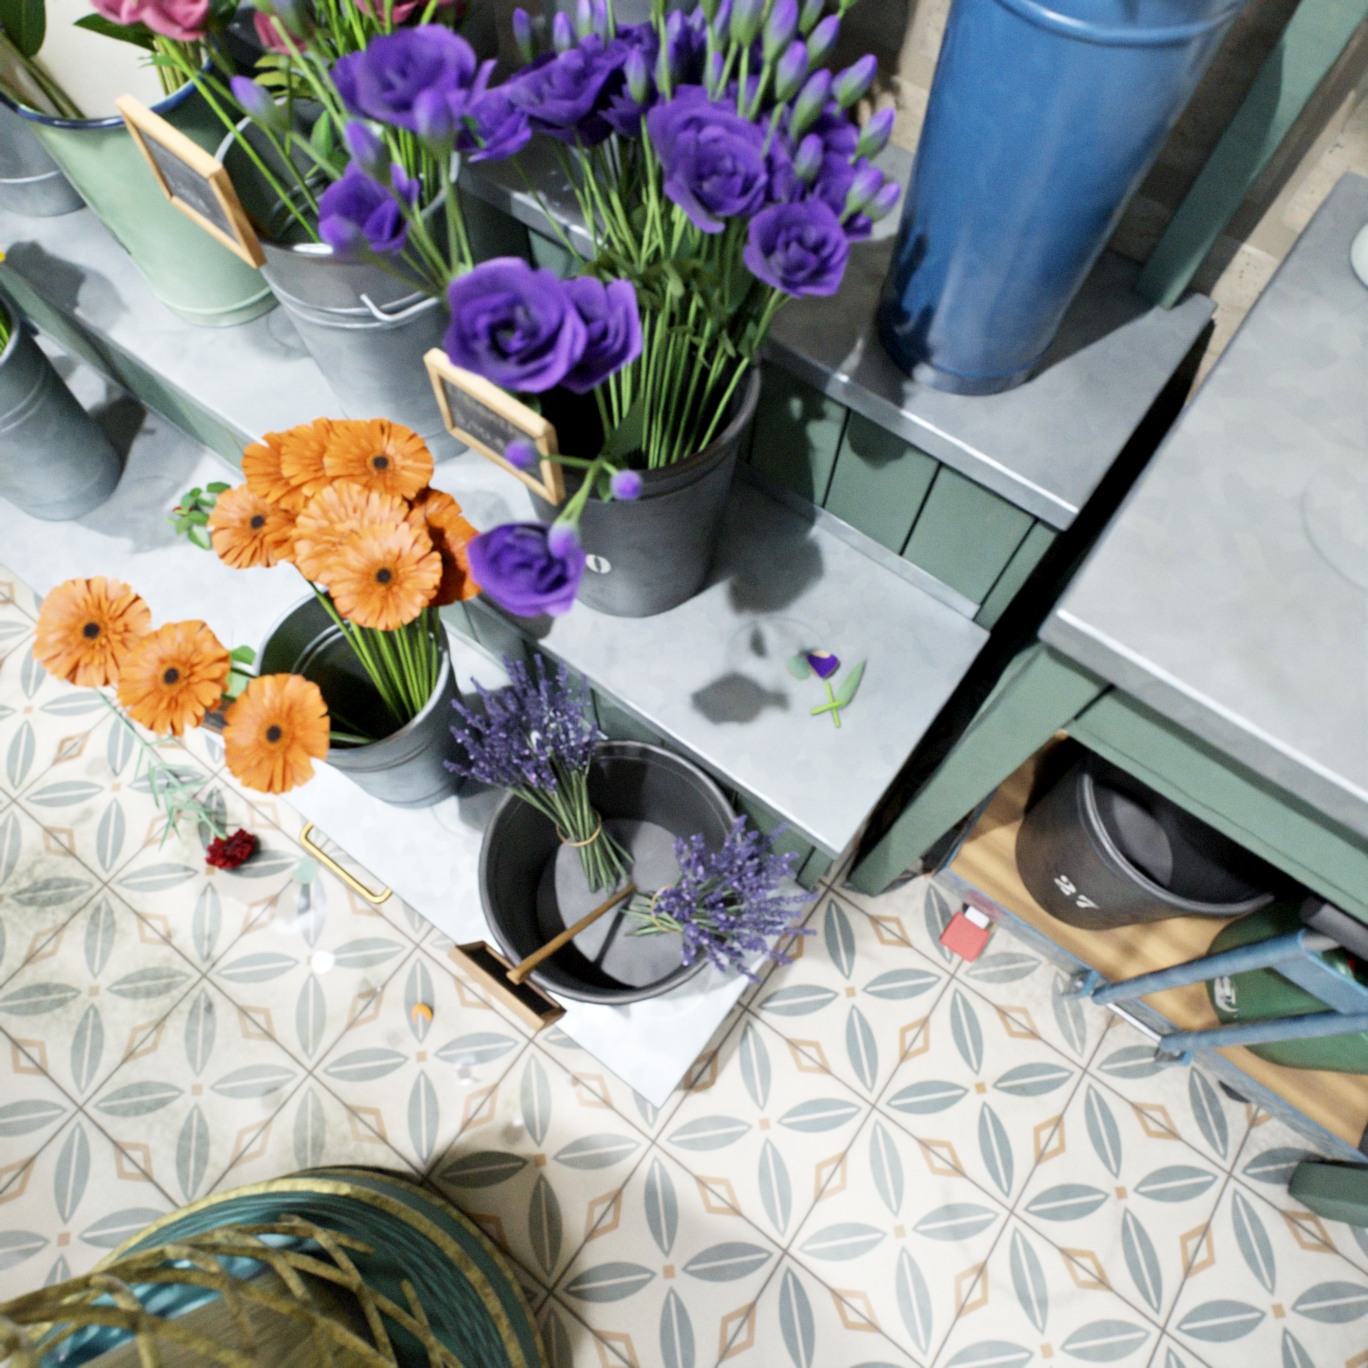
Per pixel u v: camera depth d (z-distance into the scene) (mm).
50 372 1118
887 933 1259
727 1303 1080
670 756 916
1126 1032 1211
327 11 723
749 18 506
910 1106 1171
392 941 1242
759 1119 1162
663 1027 999
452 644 1182
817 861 957
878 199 552
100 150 869
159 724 651
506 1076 1177
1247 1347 1074
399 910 1259
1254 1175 1146
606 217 672
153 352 1076
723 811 897
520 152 892
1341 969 828
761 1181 1133
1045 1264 1102
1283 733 506
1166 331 812
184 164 658
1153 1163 1149
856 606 954
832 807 866
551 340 454
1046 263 644
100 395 1336
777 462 954
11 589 1450
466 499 999
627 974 1014
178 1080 1167
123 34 833
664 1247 1102
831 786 875
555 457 493
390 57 414
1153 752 624
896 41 856
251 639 1180
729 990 1016
